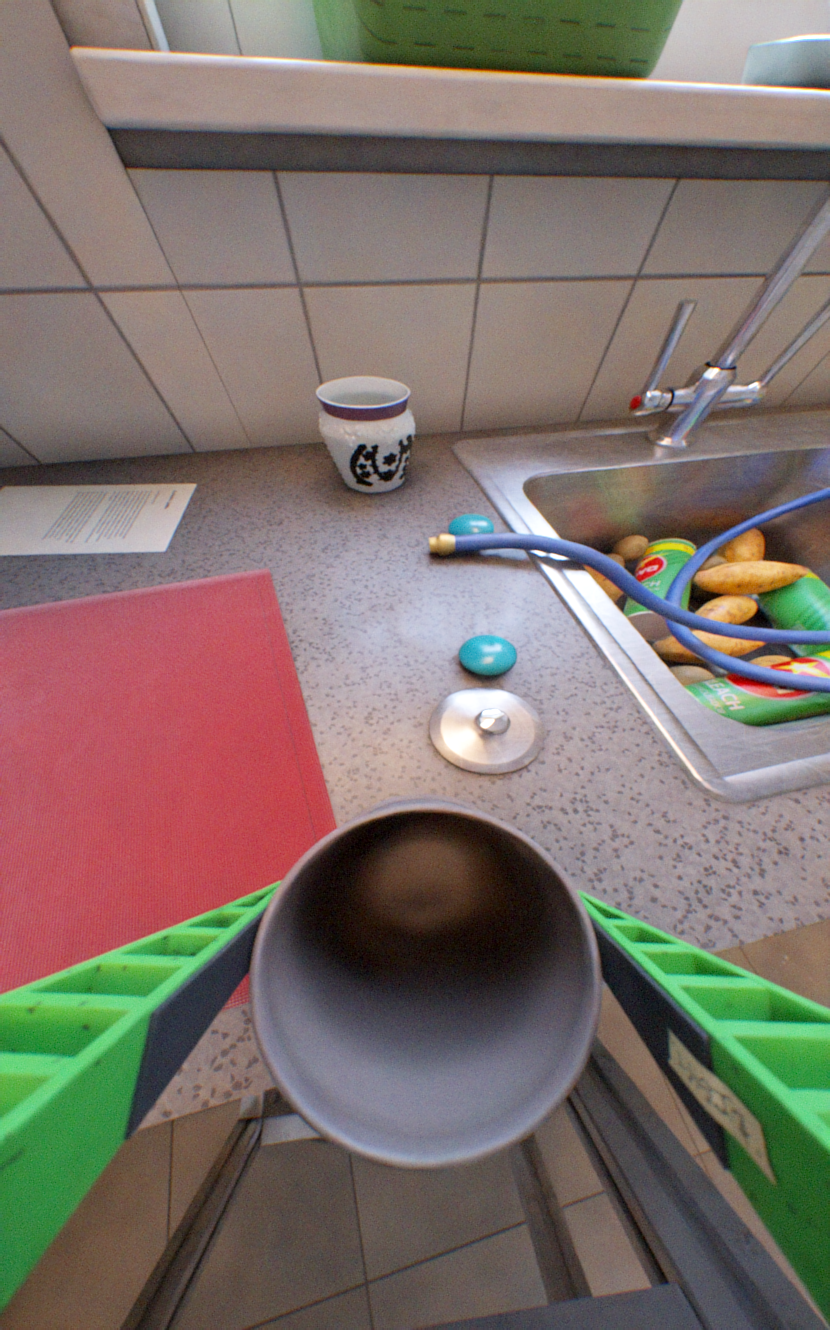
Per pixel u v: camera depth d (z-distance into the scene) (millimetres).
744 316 319
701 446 423
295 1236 612
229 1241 608
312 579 290
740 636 331
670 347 327
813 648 390
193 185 239
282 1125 595
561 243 301
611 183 276
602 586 434
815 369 457
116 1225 615
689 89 233
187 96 201
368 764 207
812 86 262
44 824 185
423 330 338
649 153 270
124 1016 53
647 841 188
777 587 435
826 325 408
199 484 363
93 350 304
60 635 253
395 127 224
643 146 266
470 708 220
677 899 174
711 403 375
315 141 237
